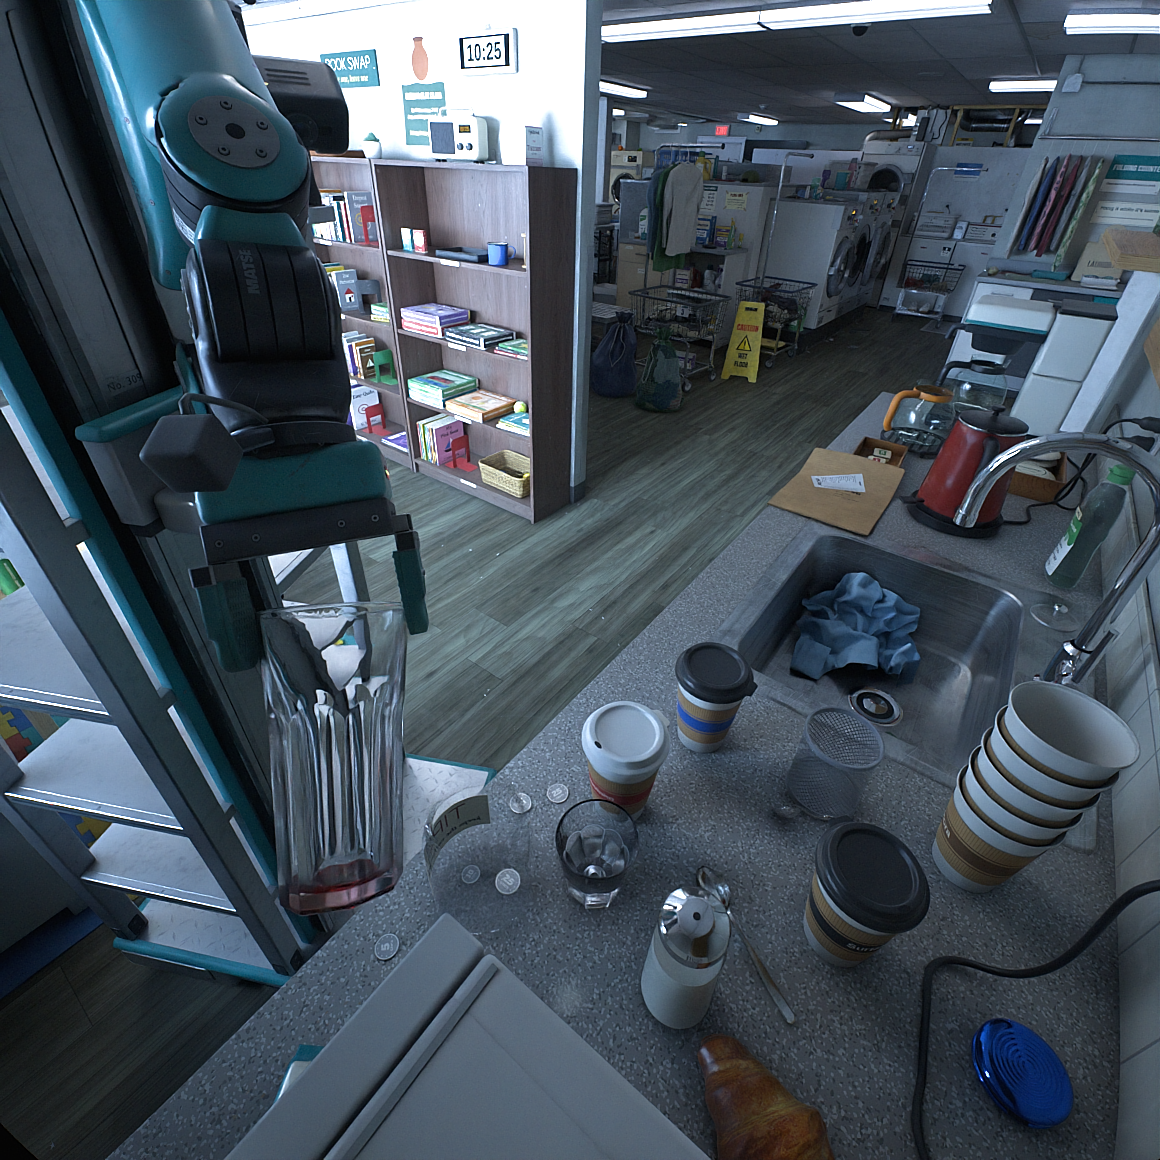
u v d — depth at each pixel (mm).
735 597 969
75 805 880
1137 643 787
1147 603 824
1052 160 4518
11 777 900
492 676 2017
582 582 2492
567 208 2274
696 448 3732
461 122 2276
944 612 1087
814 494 1281
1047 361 1440
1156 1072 419
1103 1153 418
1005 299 1538
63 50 516
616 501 3102
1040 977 518
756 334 4838
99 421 564
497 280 2687
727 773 684
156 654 716
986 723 846
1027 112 7549
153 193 454
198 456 220
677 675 660
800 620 1149
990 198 7392
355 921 534
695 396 4586
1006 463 723
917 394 1458
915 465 1448
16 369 526
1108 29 3133
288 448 304
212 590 304
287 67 661
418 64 2455
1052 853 616
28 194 520
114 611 868
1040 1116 424
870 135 7715
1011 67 4808
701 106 8722
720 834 620
